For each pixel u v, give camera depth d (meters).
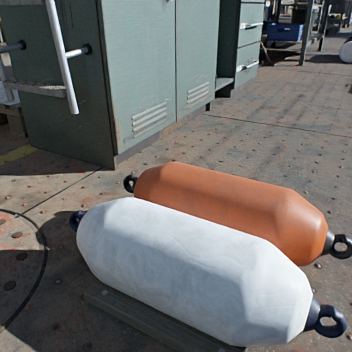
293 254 0.589
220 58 1.872
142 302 0.577
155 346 0.527
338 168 1.099
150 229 0.529
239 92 2.062
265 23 4.049
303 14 3.527
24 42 1.039
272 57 3.410
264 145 1.283
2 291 0.622
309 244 0.581
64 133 1.139
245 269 0.451
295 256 0.591
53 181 1.026
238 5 1.701
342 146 1.269
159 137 1.340
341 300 0.607
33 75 1.089
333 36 5.780
